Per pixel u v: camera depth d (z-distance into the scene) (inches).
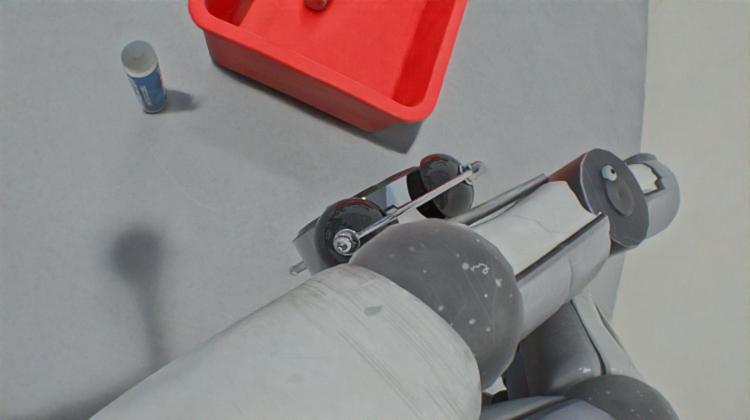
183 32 7.74
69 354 6.30
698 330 9.04
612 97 12.44
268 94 8.26
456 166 5.81
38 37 6.63
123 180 7.04
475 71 10.29
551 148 10.94
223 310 7.45
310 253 6.09
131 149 7.15
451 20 7.76
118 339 6.67
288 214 8.12
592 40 12.51
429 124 9.55
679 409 8.56
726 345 8.20
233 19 7.97
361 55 9.01
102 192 6.87
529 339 2.38
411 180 5.90
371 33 9.18
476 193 9.79
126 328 6.75
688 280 9.93
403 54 9.33
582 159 2.21
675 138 12.20
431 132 9.54
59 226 6.51
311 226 5.98
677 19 13.80
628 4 13.97
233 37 6.15
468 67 10.22
